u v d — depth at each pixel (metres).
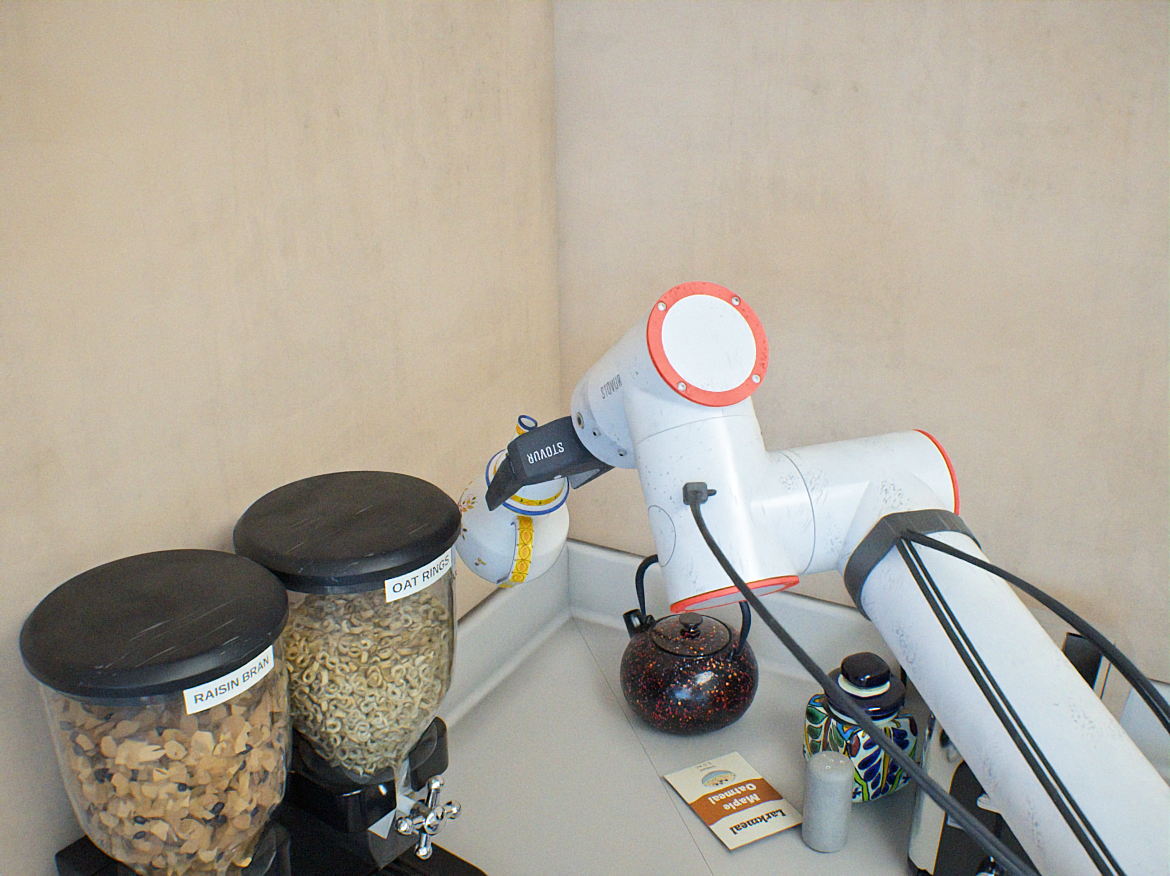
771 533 0.707
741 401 0.725
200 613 0.797
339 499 0.959
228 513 1.044
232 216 0.986
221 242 0.981
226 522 1.044
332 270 1.108
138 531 0.957
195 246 0.957
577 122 1.395
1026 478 1.280
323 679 0.913
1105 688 1.113
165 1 0.886
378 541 0.894
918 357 1.293
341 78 1.072
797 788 1.280
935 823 1.100
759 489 0.712
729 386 0.718
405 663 0.931
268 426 1.070
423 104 1.183
